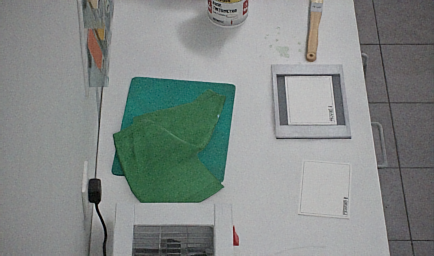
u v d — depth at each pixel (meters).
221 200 2.615
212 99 2.812
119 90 2.853
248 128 2.771
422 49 4.350
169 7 3.071
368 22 4.451
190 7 3.073
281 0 3.098
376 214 2.594
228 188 2.640
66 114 2.106
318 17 3.030
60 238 2.014
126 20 3.033
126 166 2.672
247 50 2.960
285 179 2.661
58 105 1.987
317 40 2.969
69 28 2.159
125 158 2.688
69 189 2.153
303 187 2.641
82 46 2.365
